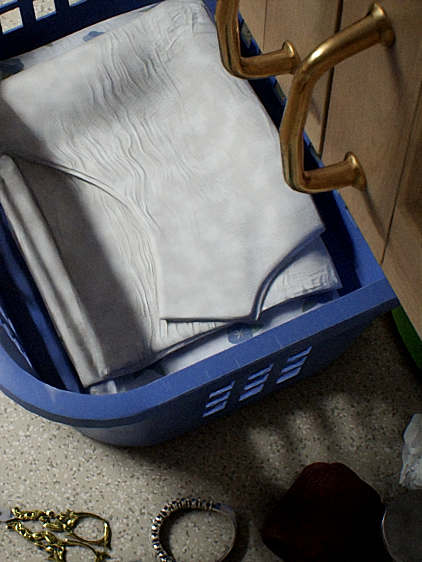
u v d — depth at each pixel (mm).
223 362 1196
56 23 1594
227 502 1399
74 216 1480
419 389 1435
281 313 1433
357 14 768
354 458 1410
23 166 1506
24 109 1489
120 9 1615
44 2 1638
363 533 1355
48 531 1396
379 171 821
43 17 1582
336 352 1397
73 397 1190
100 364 1408
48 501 1408
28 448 1430
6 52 1595
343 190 889
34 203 1492
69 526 1393
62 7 1582
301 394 1439
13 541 1394
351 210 889
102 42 1503
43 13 1632
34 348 1467
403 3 709
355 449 1414
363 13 760
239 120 1479
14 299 1490
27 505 1407
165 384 1191
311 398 1437
